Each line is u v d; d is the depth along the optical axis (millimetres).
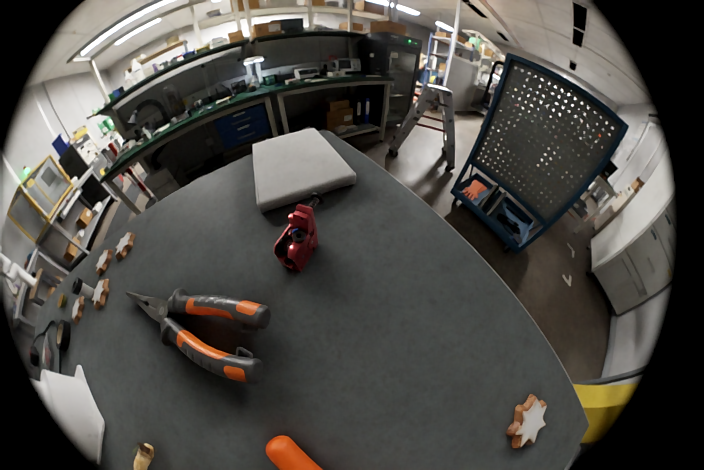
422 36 5143
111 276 150
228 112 946
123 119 768
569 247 890
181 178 1355
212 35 2577
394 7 1155
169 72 808
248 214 216
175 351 109
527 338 99
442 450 57
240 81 1097
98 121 1427
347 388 102
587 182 304
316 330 132
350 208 215
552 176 490
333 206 218
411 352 116
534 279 800
